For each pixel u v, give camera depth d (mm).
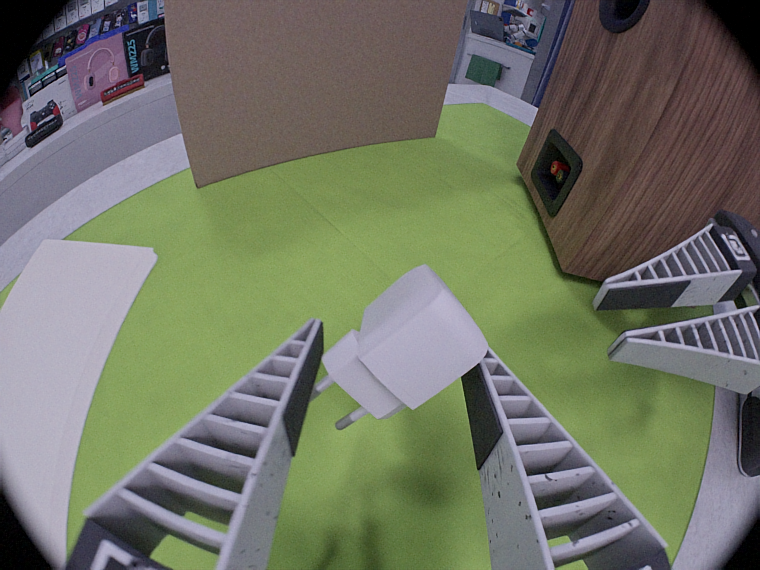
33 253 180
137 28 343
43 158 277
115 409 128
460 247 256
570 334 214
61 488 79
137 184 267
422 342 85
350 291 211
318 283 212
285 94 245
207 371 159
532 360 195
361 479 138
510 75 1345
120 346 154
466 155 378
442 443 155
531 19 2985
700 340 75
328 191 281
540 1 3103
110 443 114
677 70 84
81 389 126
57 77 642
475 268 242
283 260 220
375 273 224
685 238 177
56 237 201
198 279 199
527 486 53
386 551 114
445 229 268
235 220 242
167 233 223
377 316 101
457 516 129
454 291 224
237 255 218
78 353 139
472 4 2700
